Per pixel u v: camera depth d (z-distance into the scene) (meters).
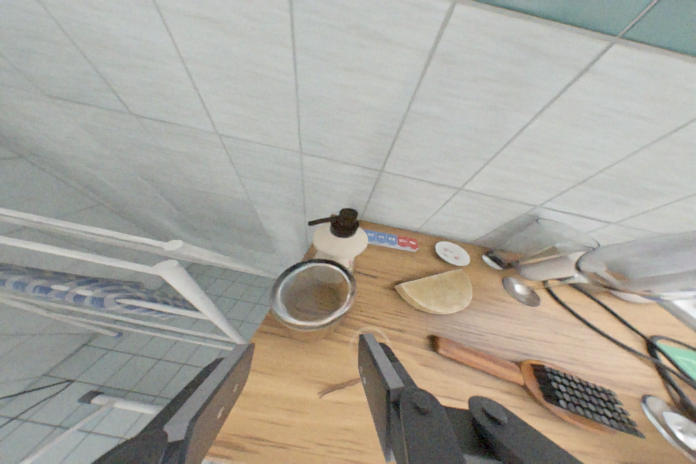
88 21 0.183
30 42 0.209
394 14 0.146
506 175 0.249
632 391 0.207
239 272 0.967
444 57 0.161
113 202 0.555
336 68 0.181
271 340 0.180
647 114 0.171
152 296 0.286
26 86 0.260
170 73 0.212
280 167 0.309
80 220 0.511
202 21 0.169
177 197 0.458
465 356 0.193
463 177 0.264
